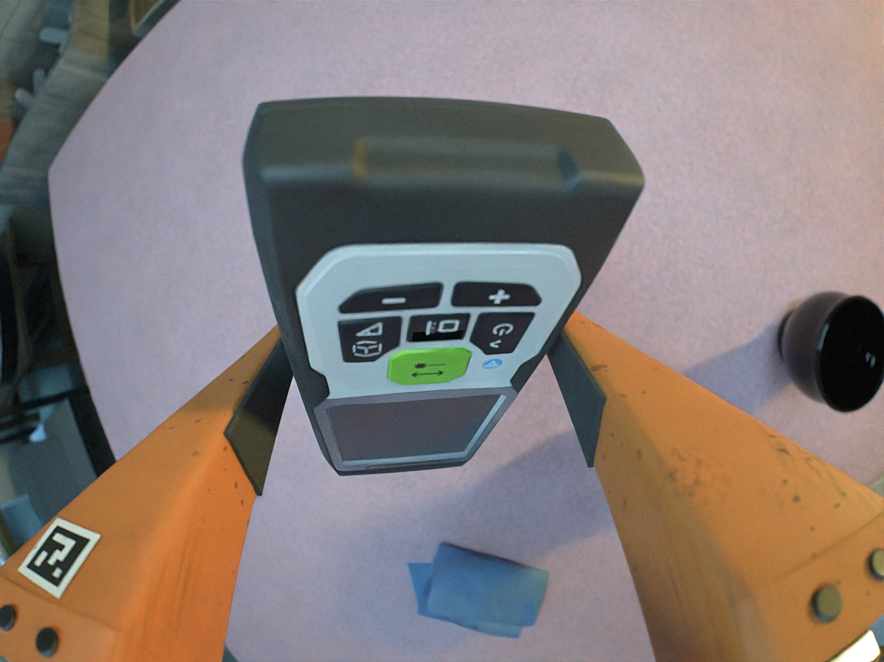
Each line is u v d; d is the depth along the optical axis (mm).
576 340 83
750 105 294
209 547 54
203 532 54
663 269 341
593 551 384
